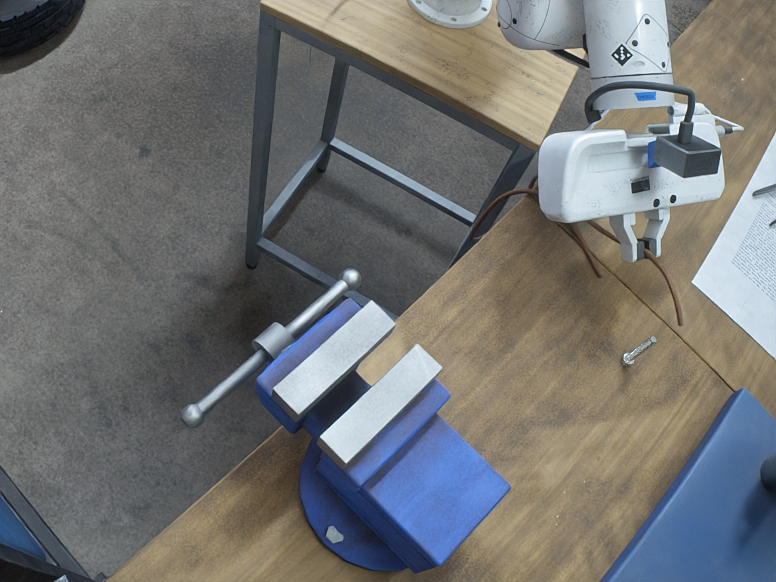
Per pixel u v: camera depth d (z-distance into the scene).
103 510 1.482
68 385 1.596
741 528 0.590
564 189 0.599
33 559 0.883
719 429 0.633
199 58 2.005
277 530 0.620
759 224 0.770
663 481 0.641
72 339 1.643
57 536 1.455
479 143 1.911
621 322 0.713
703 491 0.607
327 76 1.990
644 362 0.694
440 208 1.681
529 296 0.723
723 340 0.706
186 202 1.804
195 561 0.606
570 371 0.689
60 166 1.840
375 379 0.681
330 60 2.016
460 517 0.531
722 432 0.632
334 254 1.755
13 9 1.810
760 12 0.940
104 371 1.613
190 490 1.507
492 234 0.752
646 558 0.581
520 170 0.976
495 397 0.676
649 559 0.580
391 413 0.516
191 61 1.999
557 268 0.737
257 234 1.582
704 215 0.774
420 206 1.820
